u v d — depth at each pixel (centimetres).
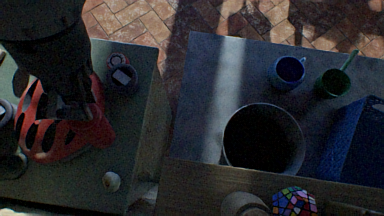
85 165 57.7
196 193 42.7
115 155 58.6
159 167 128.5
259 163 63.2
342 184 43.9
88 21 174.5
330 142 66.4
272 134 65.9
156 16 177.5
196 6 181.0
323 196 43.3
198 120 68.7
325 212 41.9
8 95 61.6
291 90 72.1
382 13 185.3
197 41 75.3
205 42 75.3
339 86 70.9
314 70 74.1
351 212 35.8
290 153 62.4
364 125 69.3
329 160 62.5
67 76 24.8
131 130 60.3
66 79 24.5
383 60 75.8
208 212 41.9
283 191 39.2
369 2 187.3
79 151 54.5
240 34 175.9
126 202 55.9
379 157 67.0
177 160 44.0
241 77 72.6
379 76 74.3
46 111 23.5
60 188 56.2
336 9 184.6
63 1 16.4
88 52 23.8
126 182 57.0
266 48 75.5
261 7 182.7
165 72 166.1
